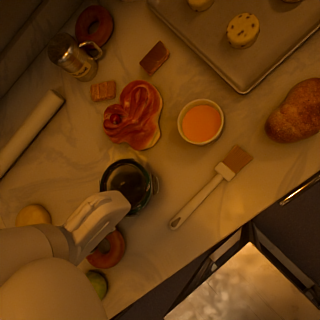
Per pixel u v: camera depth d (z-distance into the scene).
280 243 1.285
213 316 0.635
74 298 0.187
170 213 0.564
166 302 1.474
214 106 0.505
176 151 0.566
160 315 1.483
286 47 0.498
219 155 0.533
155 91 0.556
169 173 0.569
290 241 1.270
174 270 0.554
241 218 0.512
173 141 0.570
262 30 0.515
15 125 0.739
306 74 0.484
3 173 0.720
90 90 0.654
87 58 0.604
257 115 0.511
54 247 0.296
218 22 0.546
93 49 0.657
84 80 0.649
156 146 0.583
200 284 0.651
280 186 0.490
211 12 0.553
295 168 0.483
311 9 0.486
